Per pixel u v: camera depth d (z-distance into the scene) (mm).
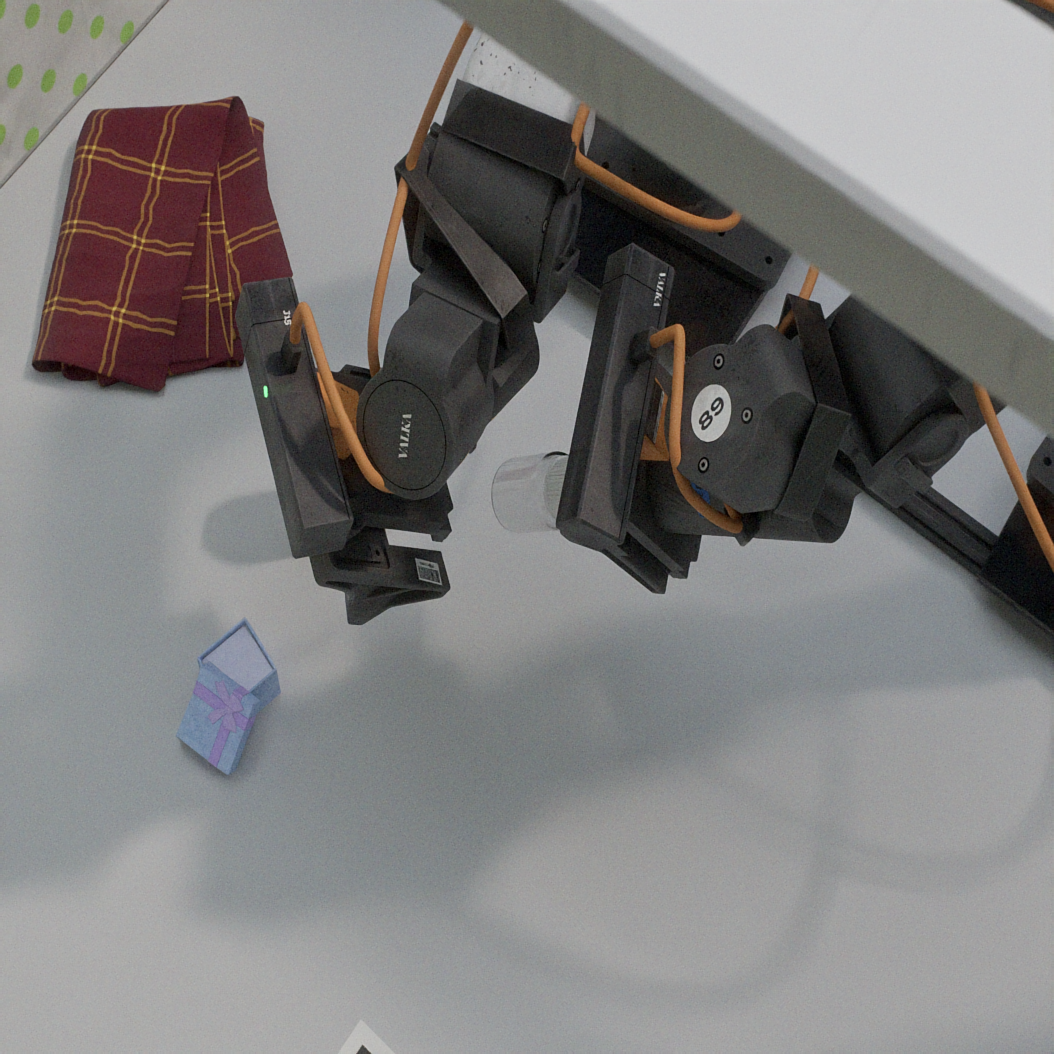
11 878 1167
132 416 1320
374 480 947
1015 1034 1119
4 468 1301
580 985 1135
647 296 965
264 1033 1123
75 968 1141
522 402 1323
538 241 945
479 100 950
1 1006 1130
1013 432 1310
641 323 961
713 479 904
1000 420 1315
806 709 1216
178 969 1141
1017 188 223
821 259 235
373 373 969
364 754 1204
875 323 939
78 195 1378
